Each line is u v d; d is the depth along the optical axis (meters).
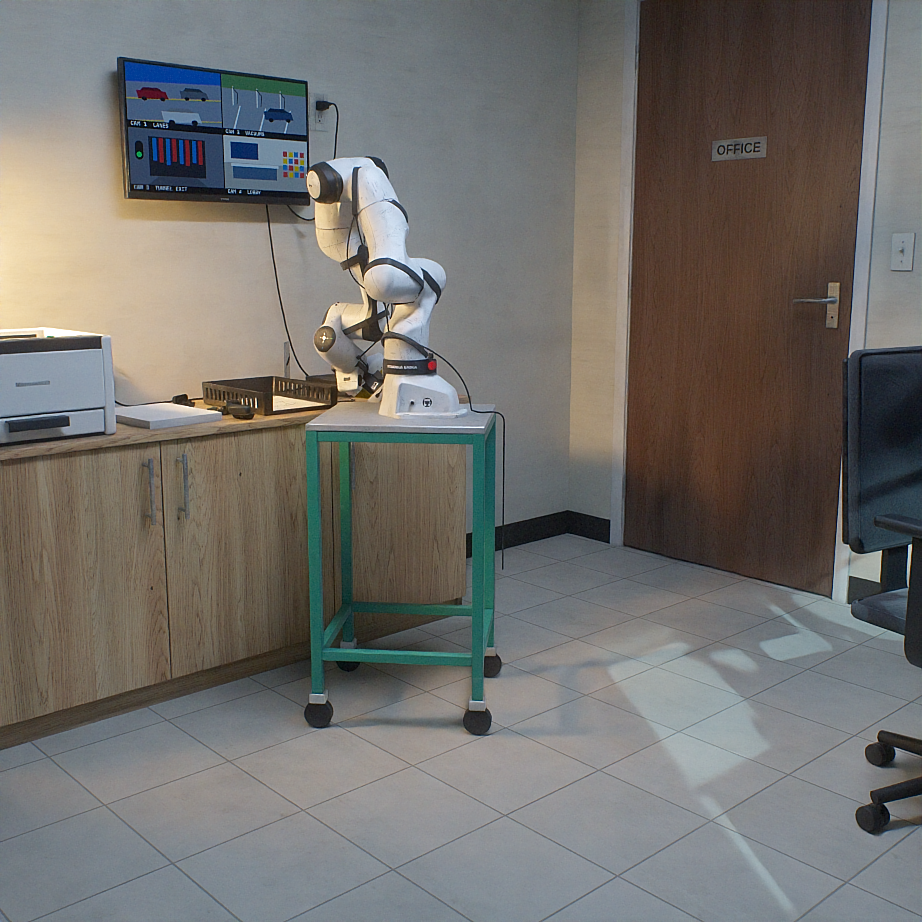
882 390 2.257
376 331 2.899
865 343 3.522
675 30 3.914
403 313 2.692
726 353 3.920
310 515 2.603
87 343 2.586
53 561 2.570
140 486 2.695
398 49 3.669
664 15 3.941
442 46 3.796
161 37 3.101
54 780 2.434
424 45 3.742
